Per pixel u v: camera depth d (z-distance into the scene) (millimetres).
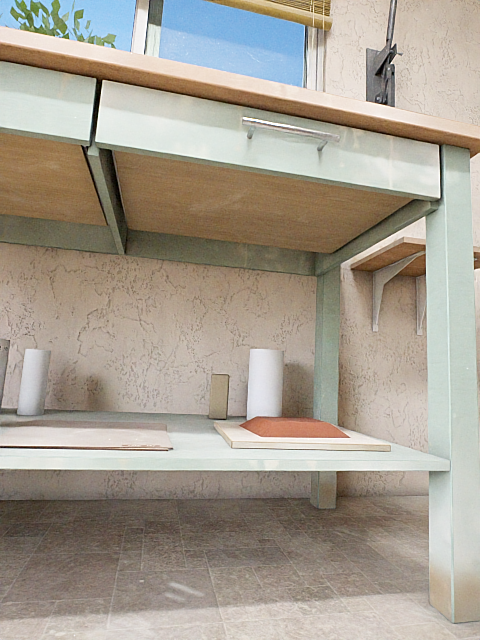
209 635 585
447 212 745
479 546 670
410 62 1618
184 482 1220
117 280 1256
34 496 1128
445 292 727
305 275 1321
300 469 622
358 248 1033
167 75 630
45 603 640
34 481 1133
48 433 701
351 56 1560
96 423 858
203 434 821
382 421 1385
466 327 721
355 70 1555
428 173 748
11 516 994
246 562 822
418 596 723
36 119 606
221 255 1255
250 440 698
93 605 643
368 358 1405
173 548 869
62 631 575
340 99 692
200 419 1077
